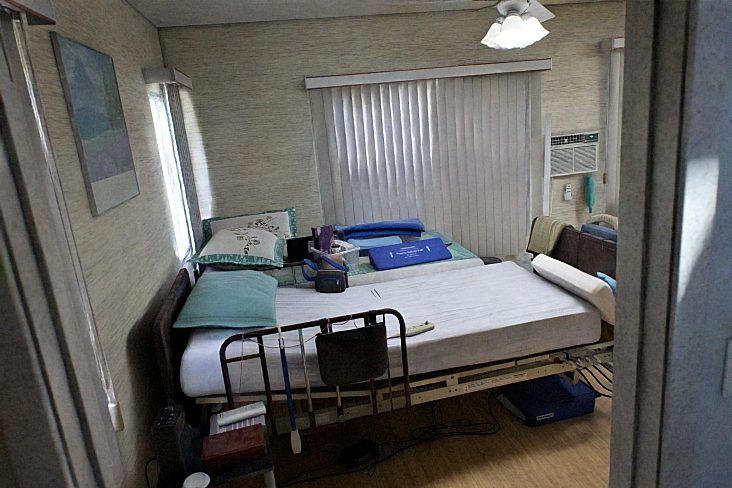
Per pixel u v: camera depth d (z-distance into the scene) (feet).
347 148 13.015
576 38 13.733
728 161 2.558
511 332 7.876
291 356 7.116
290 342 7.335
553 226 10.005
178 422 5.698
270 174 12.951
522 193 14.254
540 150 14.058
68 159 5.554
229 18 11.464
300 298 9.282
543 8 8.832
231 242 9.956
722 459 3.039
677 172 2.514
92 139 6.264
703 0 2.276
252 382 7.002
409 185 13.549
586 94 14.168
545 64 13.118
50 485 2.193
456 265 10.864
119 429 5.140
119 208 7.092
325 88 12.538
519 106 13.650
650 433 2.959
